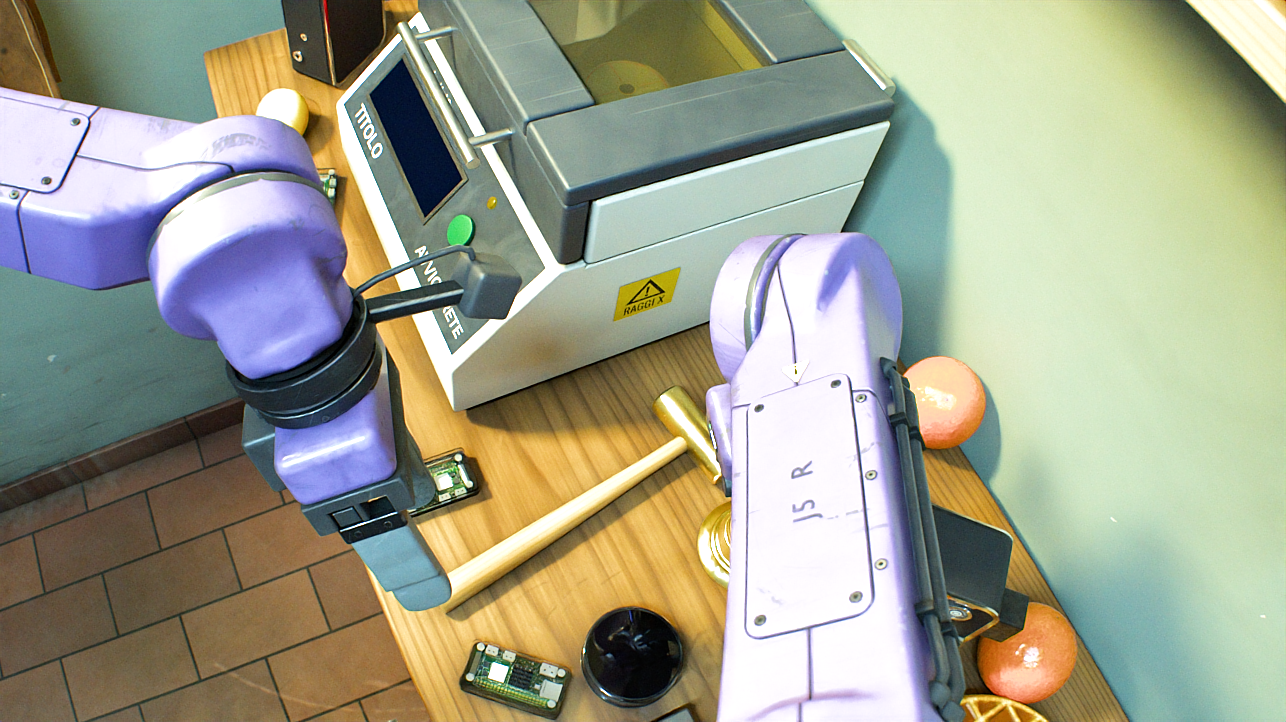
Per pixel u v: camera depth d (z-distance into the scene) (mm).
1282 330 460
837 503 300
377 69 742
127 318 1247
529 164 587
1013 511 753
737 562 304
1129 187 536
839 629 264
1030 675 599
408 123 709
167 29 906
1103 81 524
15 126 293
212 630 1401
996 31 591
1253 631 534
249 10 948
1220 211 477
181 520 1489
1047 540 722
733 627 284
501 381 693
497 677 608
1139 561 627
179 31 918
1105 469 637
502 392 708
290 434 379
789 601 280
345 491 386
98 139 308
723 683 270
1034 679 599
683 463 721
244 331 340
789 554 294
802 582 283
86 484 1485
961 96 648
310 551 1505
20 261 308
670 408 714
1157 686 638
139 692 1320
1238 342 493
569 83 589
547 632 636
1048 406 675
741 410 359
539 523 657
